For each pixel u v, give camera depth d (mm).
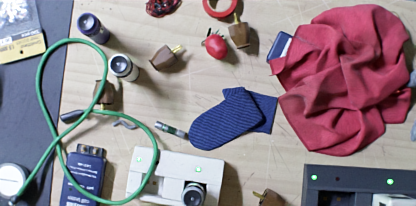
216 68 883
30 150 875
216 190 824
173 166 833
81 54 884
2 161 874
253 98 877
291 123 874
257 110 864
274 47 853
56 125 876
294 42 844
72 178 840
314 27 860
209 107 881
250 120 865
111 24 886
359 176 837
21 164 874
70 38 876
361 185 827
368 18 835
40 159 874
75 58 884
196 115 880
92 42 885
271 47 858
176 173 826
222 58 855
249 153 878
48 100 878
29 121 877
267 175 876
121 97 881
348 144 873
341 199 859
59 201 874
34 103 878
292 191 875
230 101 862
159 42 885
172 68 883
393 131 879
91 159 849
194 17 887
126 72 772
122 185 875
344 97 865
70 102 881
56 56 881
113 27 886
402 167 877
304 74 840
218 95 882
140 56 884
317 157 878
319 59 830
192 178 824
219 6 888
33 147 875
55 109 877
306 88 846
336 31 841
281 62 847
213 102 881
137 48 885
